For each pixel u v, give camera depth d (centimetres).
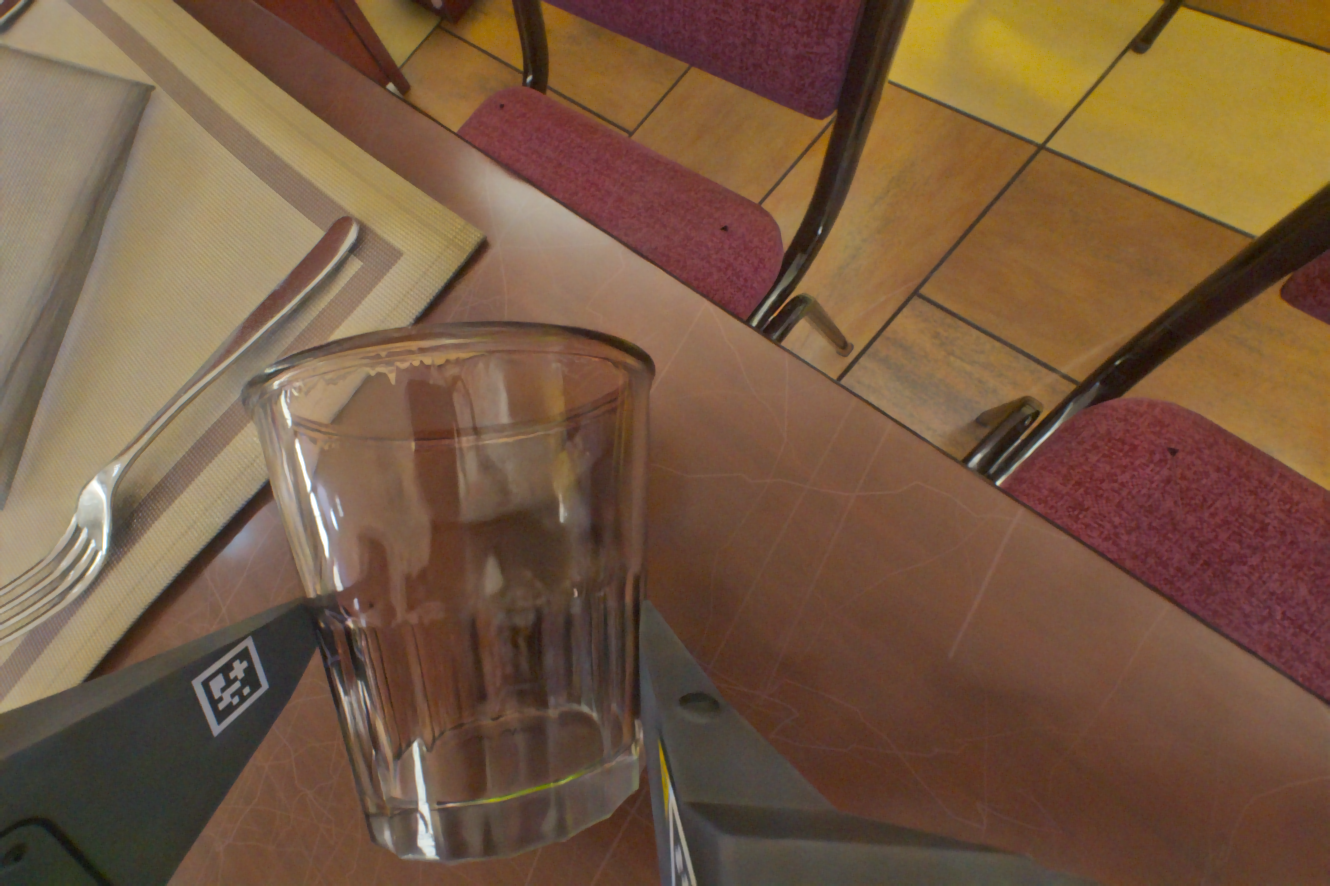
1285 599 33.5
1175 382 78.2
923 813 13.1
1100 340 81.7
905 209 93.2
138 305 23.3
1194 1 88.7
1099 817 12.3
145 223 24.3
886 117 97.6
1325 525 34.2
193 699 9.6
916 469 14.7
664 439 16.6
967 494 14.3
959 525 14.2
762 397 16.1
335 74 23.8
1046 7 94.7
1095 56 90.8
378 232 20.9
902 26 37.0
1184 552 35.2
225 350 20.2
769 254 48.7
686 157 106.1
